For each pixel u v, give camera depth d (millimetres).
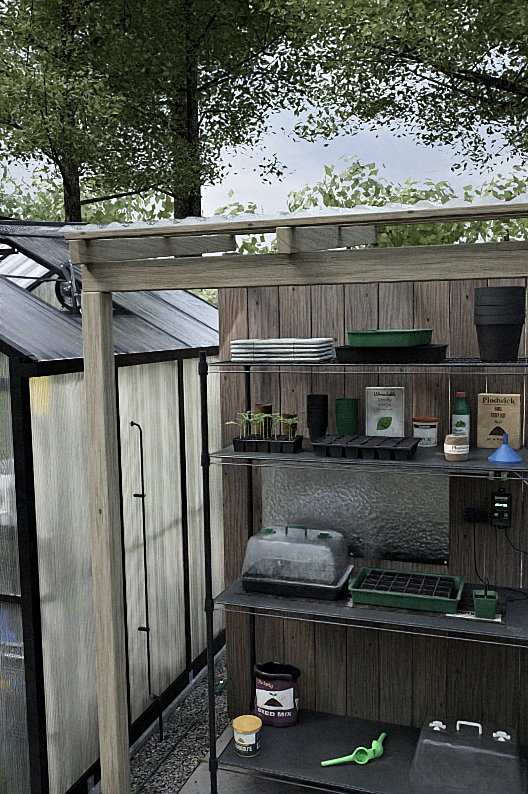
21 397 2445
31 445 2498
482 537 2932
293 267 2004
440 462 2499
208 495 2753
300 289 3078
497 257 1829
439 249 1873
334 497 3115
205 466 2732
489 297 2511
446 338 2902
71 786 2786
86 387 2247
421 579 2804
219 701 3612
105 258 2273
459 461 2511
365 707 3167
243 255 2048
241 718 2936
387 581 2793
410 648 3075
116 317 3428
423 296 2915
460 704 3029
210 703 2831
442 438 2946
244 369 3141
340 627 3169
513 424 2717
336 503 3115
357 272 1948
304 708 3263
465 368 2889
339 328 3040
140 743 3220
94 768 2906
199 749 3207
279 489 3194
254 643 3256
